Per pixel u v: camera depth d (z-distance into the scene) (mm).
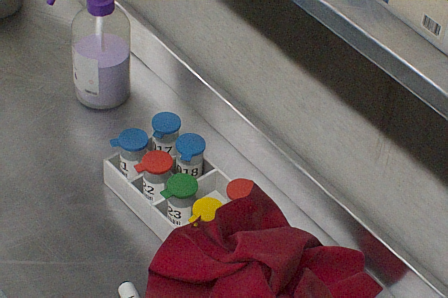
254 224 1117
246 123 1224
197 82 1280
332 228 1165
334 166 1142
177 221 1134
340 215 1141
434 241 1052
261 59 1173
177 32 1304
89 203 1189
